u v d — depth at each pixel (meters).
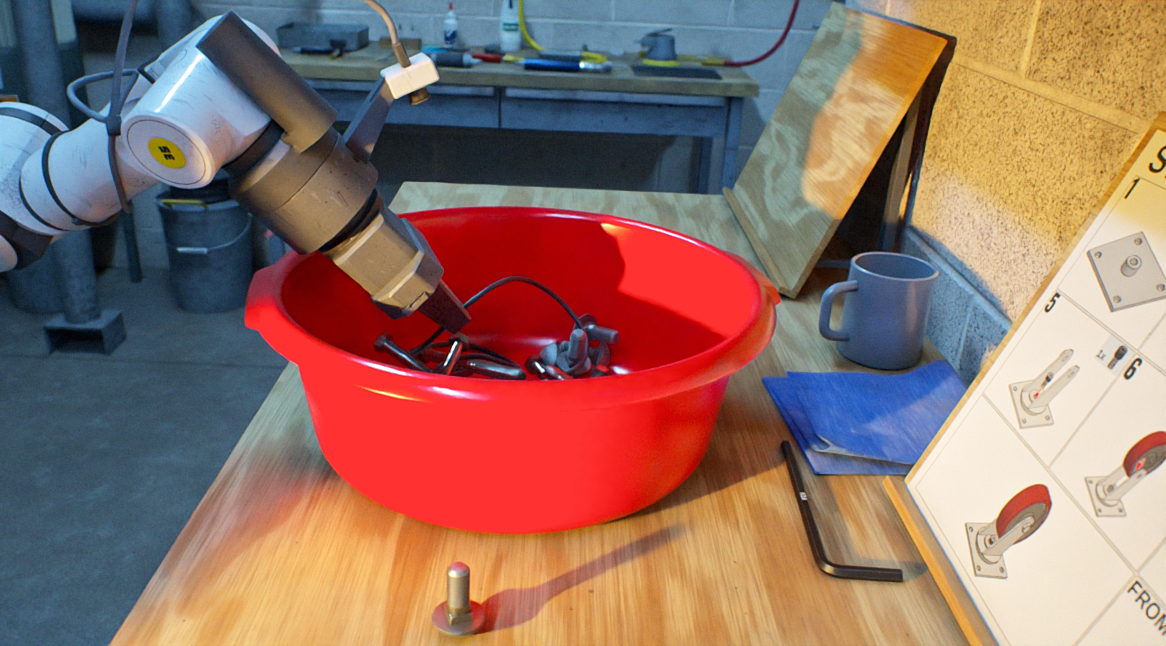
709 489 0.718
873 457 0.747
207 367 2.854
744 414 0.831
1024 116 0.838
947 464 0.672
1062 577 0.528
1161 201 0.572
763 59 2.988
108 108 0.687
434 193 1.442
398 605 0.584
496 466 0.603
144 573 1.968
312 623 0.566
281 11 3.226
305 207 0.668
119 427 2.508
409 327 0.882
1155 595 0.466
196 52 0.639
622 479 0.634
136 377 2.775
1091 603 0.502
